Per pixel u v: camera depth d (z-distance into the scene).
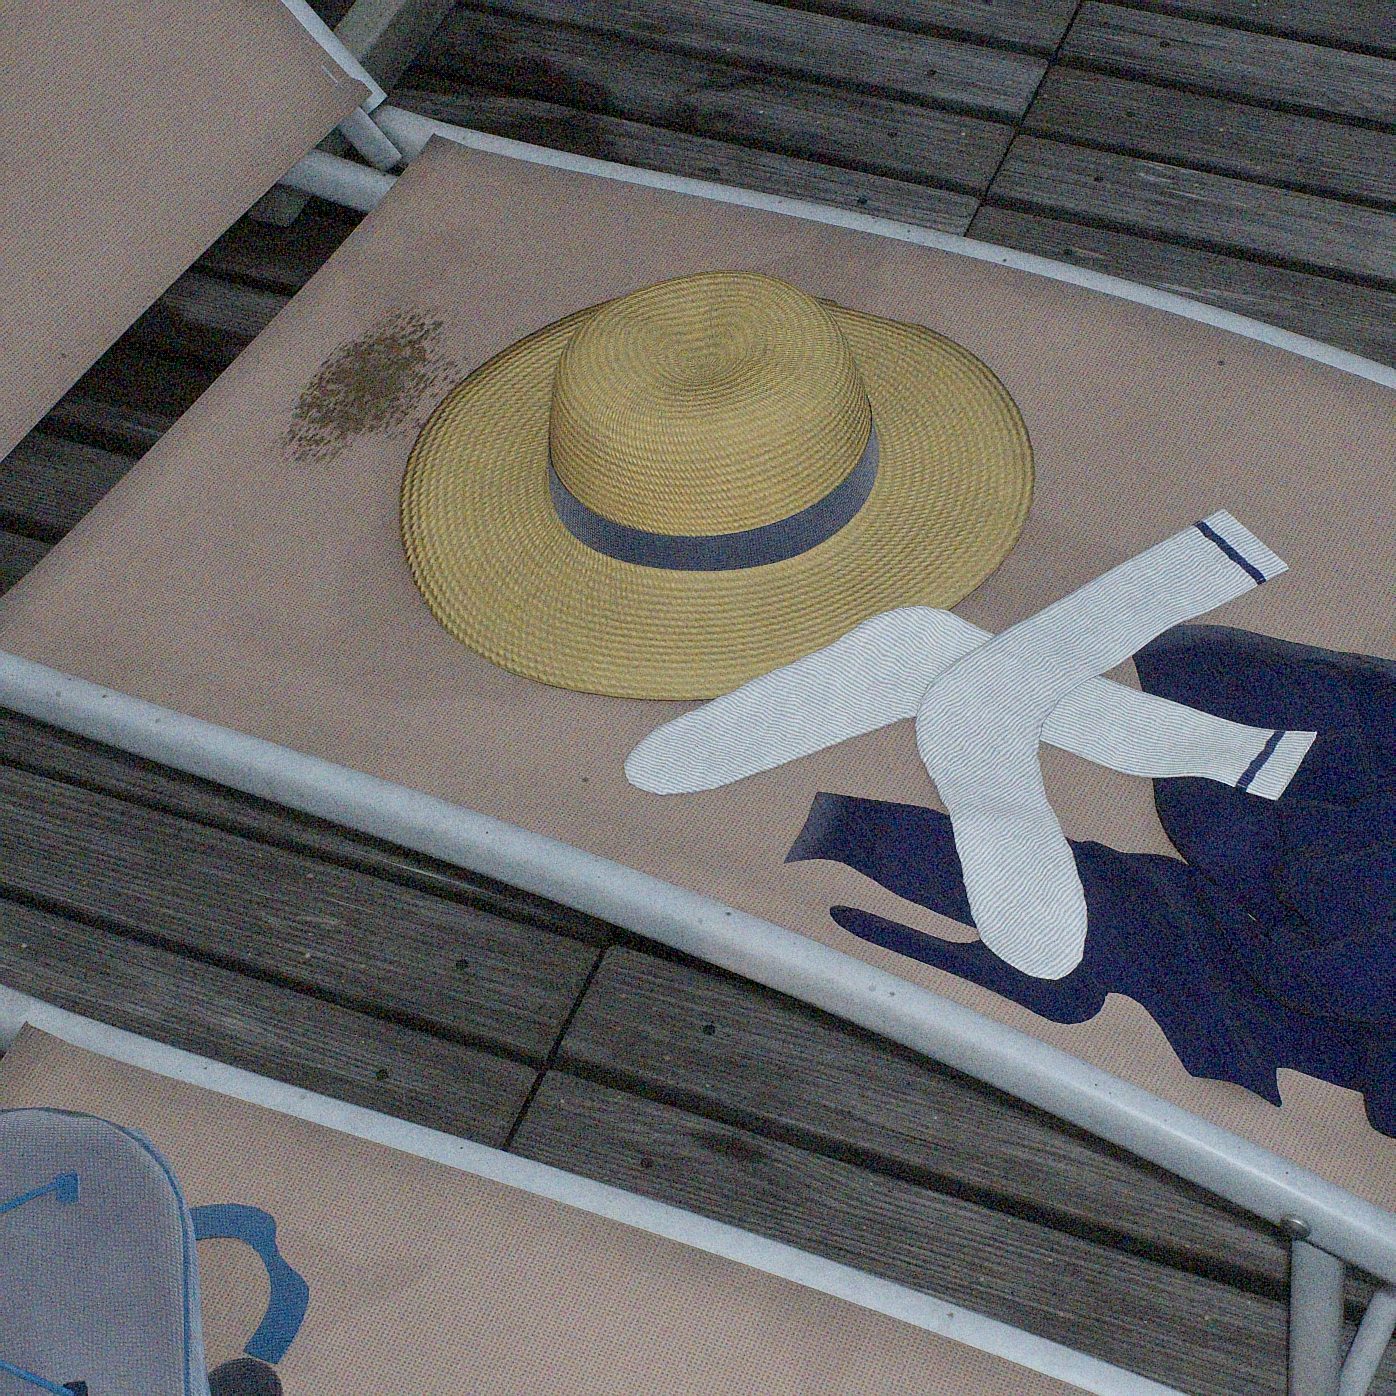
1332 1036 1.346
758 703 1.480
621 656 1.510
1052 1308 1.613
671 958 1.801
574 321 1.696
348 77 1.877
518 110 2.364
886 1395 1.217
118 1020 1.766
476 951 1.791
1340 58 2.375
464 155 1.862
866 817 1.426
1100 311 1.669
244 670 1.551
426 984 1.776
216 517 1.653
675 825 1.430
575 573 1.555
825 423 1.507
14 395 1.679
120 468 2.095
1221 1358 1.588
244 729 1.511
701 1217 1.279
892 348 1.663
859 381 1.546
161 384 2.155
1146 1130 1.308
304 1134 1.346
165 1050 1.391
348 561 1.610
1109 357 1.647
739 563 1.531
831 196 2.276
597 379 1.513
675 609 1.526
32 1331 1.132
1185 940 1.353
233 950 1.799
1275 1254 1.629
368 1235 1.305
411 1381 1.252
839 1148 1.698
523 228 1.807
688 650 1.507
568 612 1.539
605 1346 1.249
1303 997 1.318
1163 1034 1.343
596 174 1.825
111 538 1.647
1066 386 1.636
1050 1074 1.320
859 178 2.290
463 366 1.722
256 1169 1.340
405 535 1.596
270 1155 1.343
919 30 2.436
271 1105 1.359
